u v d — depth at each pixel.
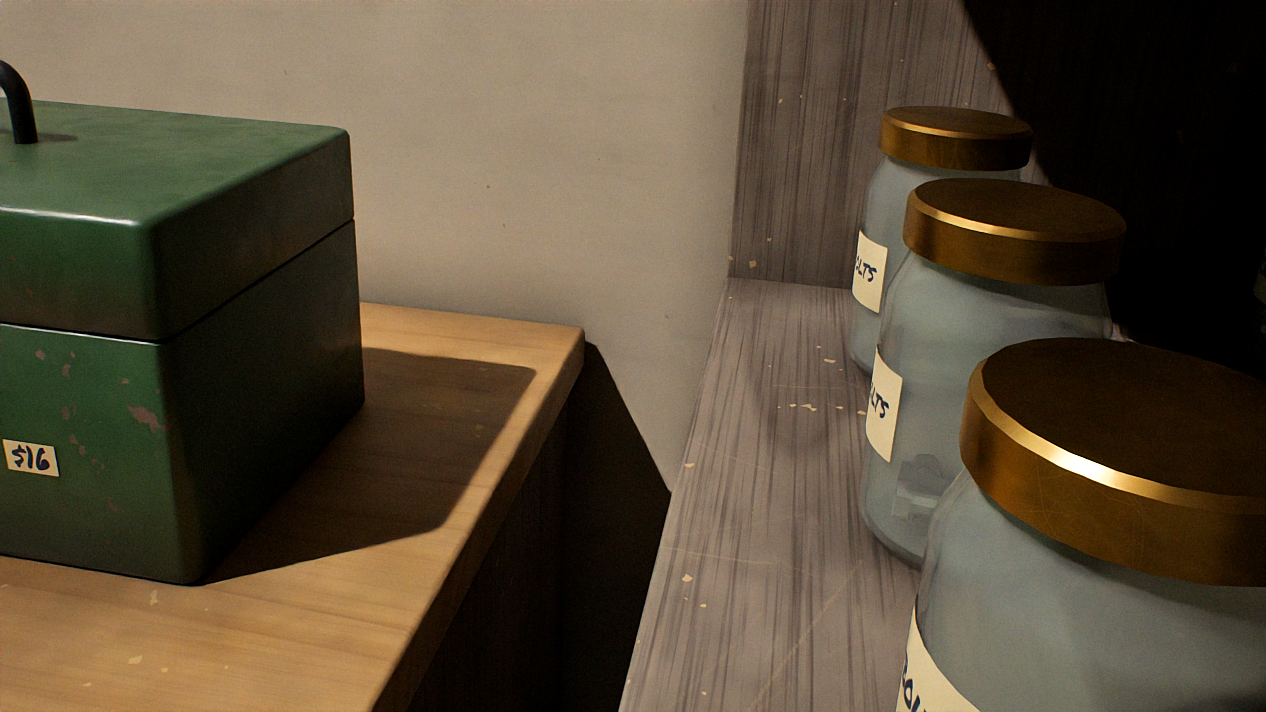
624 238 0.687
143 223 0.370
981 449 0.194
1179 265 0.578
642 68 0.645
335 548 0.456
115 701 0.365
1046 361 0.212
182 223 0.387
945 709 0.205
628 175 0.671
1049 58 0.553
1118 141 0.561
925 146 0.446
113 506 0.417
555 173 0.680
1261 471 0.173
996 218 0.313
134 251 0.372
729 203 0.665
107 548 0.425
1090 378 0.205
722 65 0.635
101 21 0.703
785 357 0.518
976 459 0.196
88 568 0.435
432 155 0.692
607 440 0.744
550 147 0.675
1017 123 0.465
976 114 0.482
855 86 0.577
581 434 0.747
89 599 0.416
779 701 0.292
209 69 0.700
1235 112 0.545
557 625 0.768
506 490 0.531
